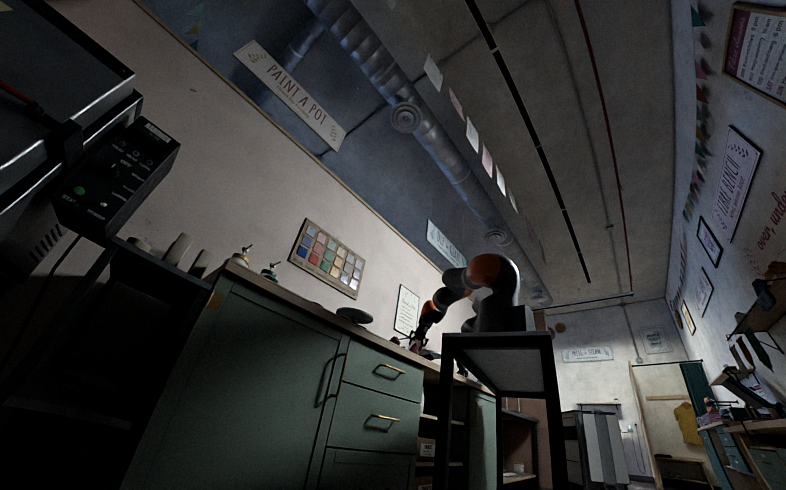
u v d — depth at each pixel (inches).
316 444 34.59
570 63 94.05
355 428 40.35
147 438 21.69
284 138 74.60
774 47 47.28
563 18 83.01
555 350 253.23
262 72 76.96
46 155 19.91
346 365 42.74
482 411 73.33
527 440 112.81
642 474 163.52
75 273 34.40
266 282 35.45
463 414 68.15
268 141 70.00
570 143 120.79
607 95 99.90
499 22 87.86
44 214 23.50
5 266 21.71
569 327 255.49
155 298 42.23
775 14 44.93
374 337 48.03
